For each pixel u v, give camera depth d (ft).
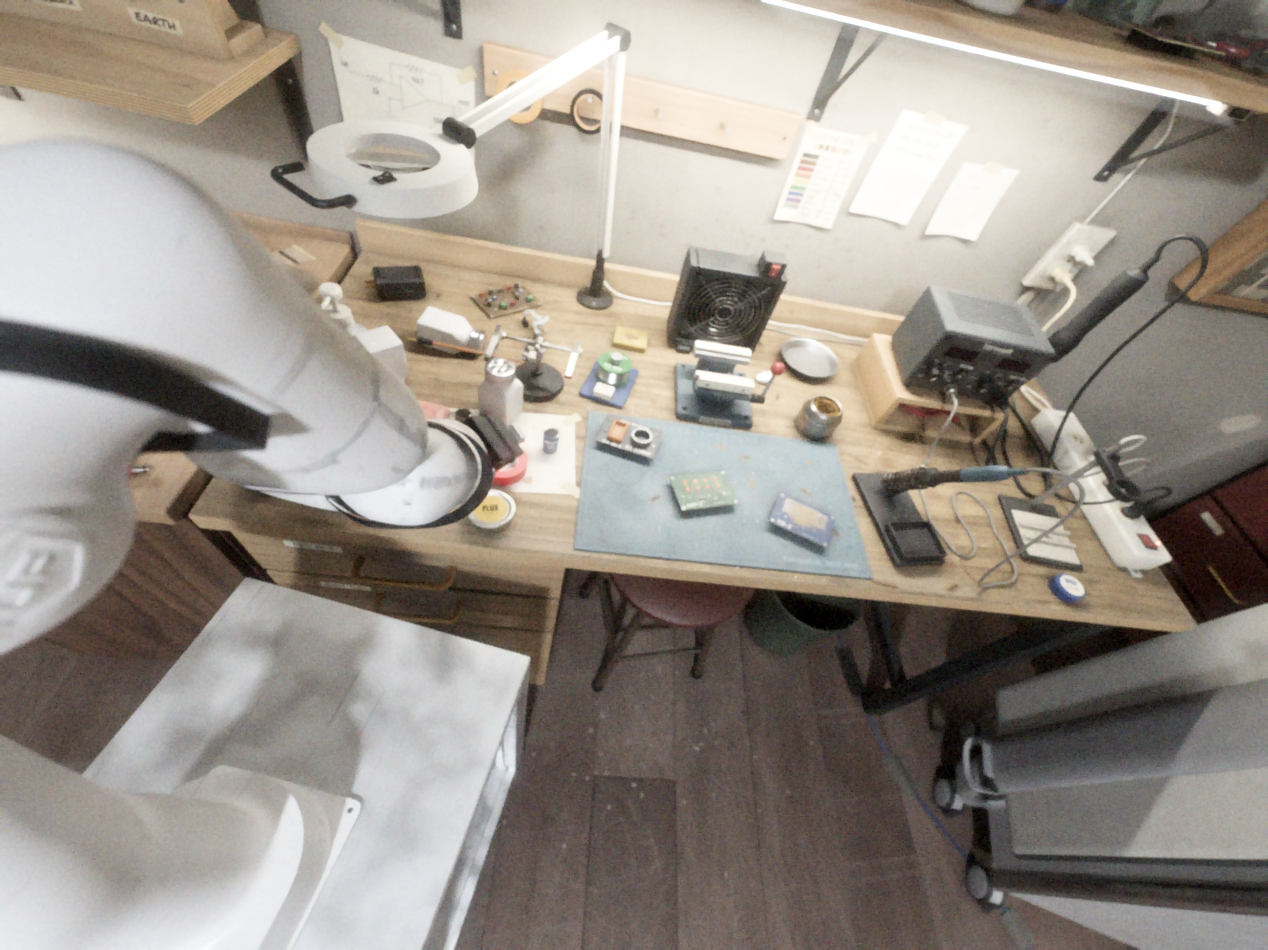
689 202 2.920
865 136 2.627
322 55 2.435
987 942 3.842
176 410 0.497
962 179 2.781
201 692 1.605
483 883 3.513
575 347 2.428
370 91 2.533
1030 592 2.480
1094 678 3.312
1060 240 3.013
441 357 2.708
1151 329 3.521
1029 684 3.761
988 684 5.068
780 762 4.305
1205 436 4.355
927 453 2.941
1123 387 3.941
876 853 4.038
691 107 2.499
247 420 0.589
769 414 2.896
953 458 2.955
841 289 3.334
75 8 1.971
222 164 2.835
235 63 2.090
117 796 0.840
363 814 1.498
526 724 4.136
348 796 1.516
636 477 2.456
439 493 1.176
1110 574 2.639
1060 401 4.072
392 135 1.789
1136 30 1.866
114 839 0.779
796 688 4.704
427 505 1.163
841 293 3.358
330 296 2.179
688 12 2.271
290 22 2.347
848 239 3.066
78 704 3.712
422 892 1.422
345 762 1.563
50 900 0.693
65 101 2.634
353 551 2.280
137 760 1.485
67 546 0.481
